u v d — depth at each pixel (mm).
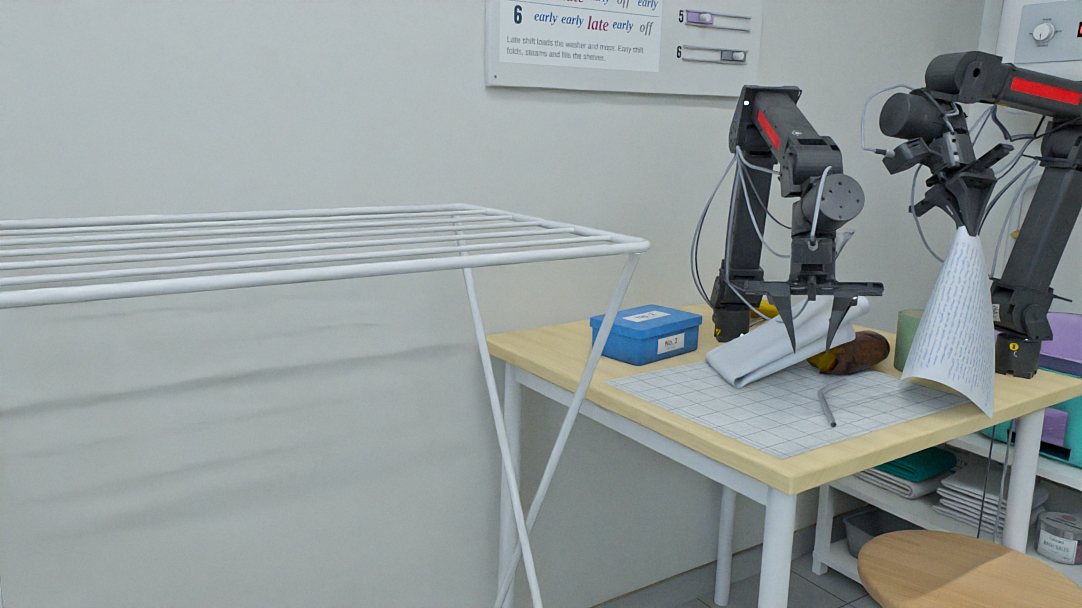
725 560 1929
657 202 1680
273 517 1356
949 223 2276
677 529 1912
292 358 1320
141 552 1252
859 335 1314
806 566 2143
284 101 1235
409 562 1521
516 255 866
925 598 1209
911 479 1921
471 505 1573
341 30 1260
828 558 2070
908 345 1296
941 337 1101
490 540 1615
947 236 2284
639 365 1312
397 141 1345
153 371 1209
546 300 1575
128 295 669
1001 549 1356
